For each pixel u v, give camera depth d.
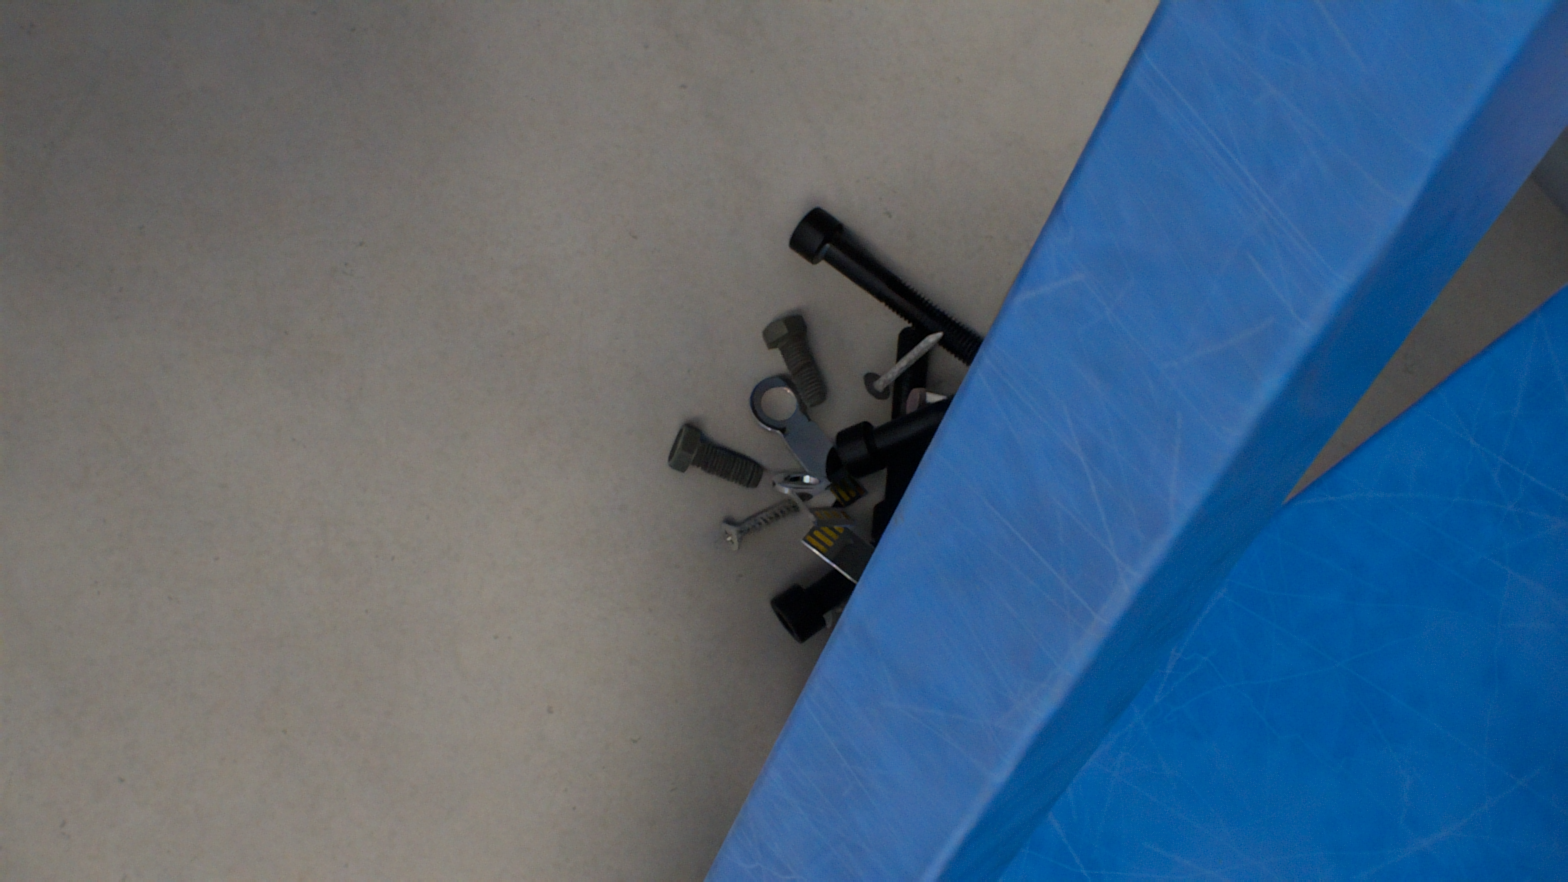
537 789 1.206
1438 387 1.002
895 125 1.305
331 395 1.241
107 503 1.218
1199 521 0.571
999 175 1.304
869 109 1.305
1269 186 0.491
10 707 1.190
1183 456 0.551
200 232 1.254
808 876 0.777
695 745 1.219
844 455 1.246
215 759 1.194
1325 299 0.497
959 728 0.672
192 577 1.213
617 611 1.230
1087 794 0.949
